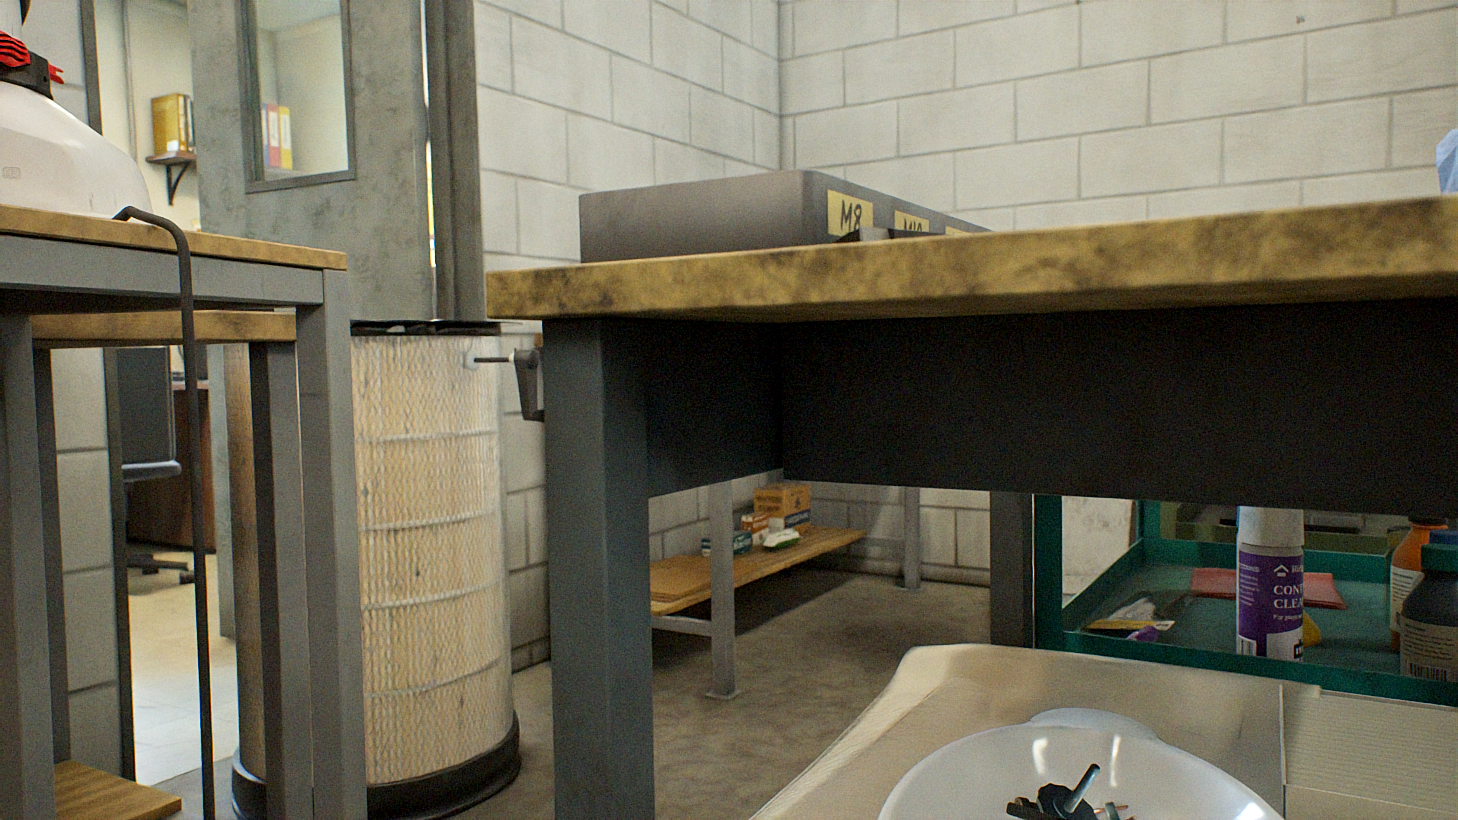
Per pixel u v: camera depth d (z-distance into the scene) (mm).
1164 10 3121
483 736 1932
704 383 543
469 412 1876
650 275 418
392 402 1776
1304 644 1180
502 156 2591
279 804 1335
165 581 3879
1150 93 3154
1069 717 687
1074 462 519
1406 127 2829
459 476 1858
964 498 3534
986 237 345
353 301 2685
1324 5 2911
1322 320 459
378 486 1768
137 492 4650
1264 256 302
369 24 2594
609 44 2951
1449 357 437
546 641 2760
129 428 3549
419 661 1824
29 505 998
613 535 466
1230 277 307
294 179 2761
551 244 2751
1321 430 462
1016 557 1041
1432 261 282
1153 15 3138
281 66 5302
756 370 589
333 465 883
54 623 1654
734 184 430
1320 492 464
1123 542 3030
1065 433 520
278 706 1325
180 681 2667
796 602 3351
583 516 467
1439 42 2783
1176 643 1198
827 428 590
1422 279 297
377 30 2581
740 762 2060
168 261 717
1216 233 309
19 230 611
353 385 1758
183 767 2106
